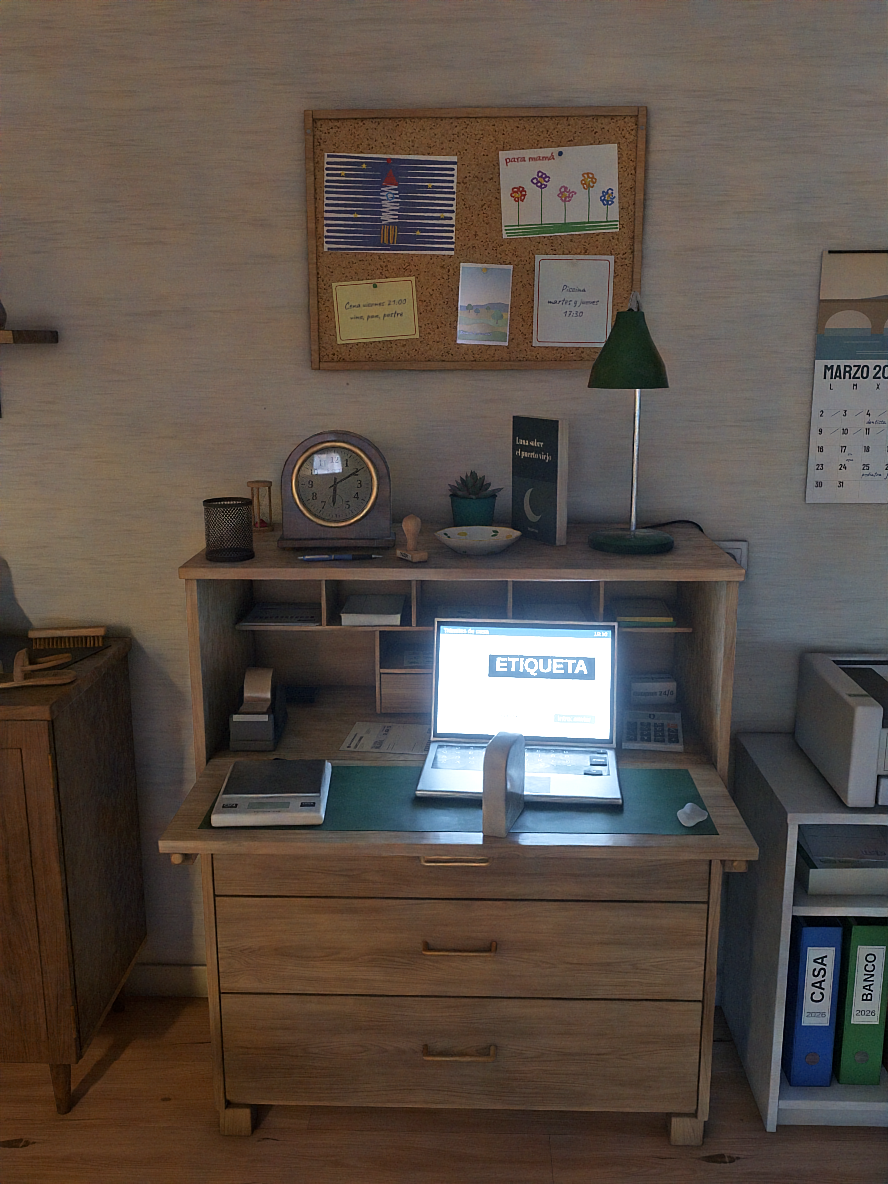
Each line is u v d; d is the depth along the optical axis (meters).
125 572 2.297
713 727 1.883
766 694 2.307
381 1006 1.980
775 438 2.190
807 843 2.093
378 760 1.894
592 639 1.920
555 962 1.948
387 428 2.212
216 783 1.799
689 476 2.212
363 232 2.119
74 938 2.017
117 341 2.193
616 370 1.691
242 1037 2.004
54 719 1.918
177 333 2.185
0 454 2.252
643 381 1.686
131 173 2.122
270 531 2.138
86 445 2.241
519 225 2.105
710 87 2.051
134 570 2.296
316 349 2.165
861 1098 2.054
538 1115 2.112
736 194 2.091
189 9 2.053
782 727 2.322
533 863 1.908
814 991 2.042
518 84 2.062
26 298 2.181
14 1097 2.169
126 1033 2.368
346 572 1.797
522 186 2.090
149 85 2.085
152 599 2.308
